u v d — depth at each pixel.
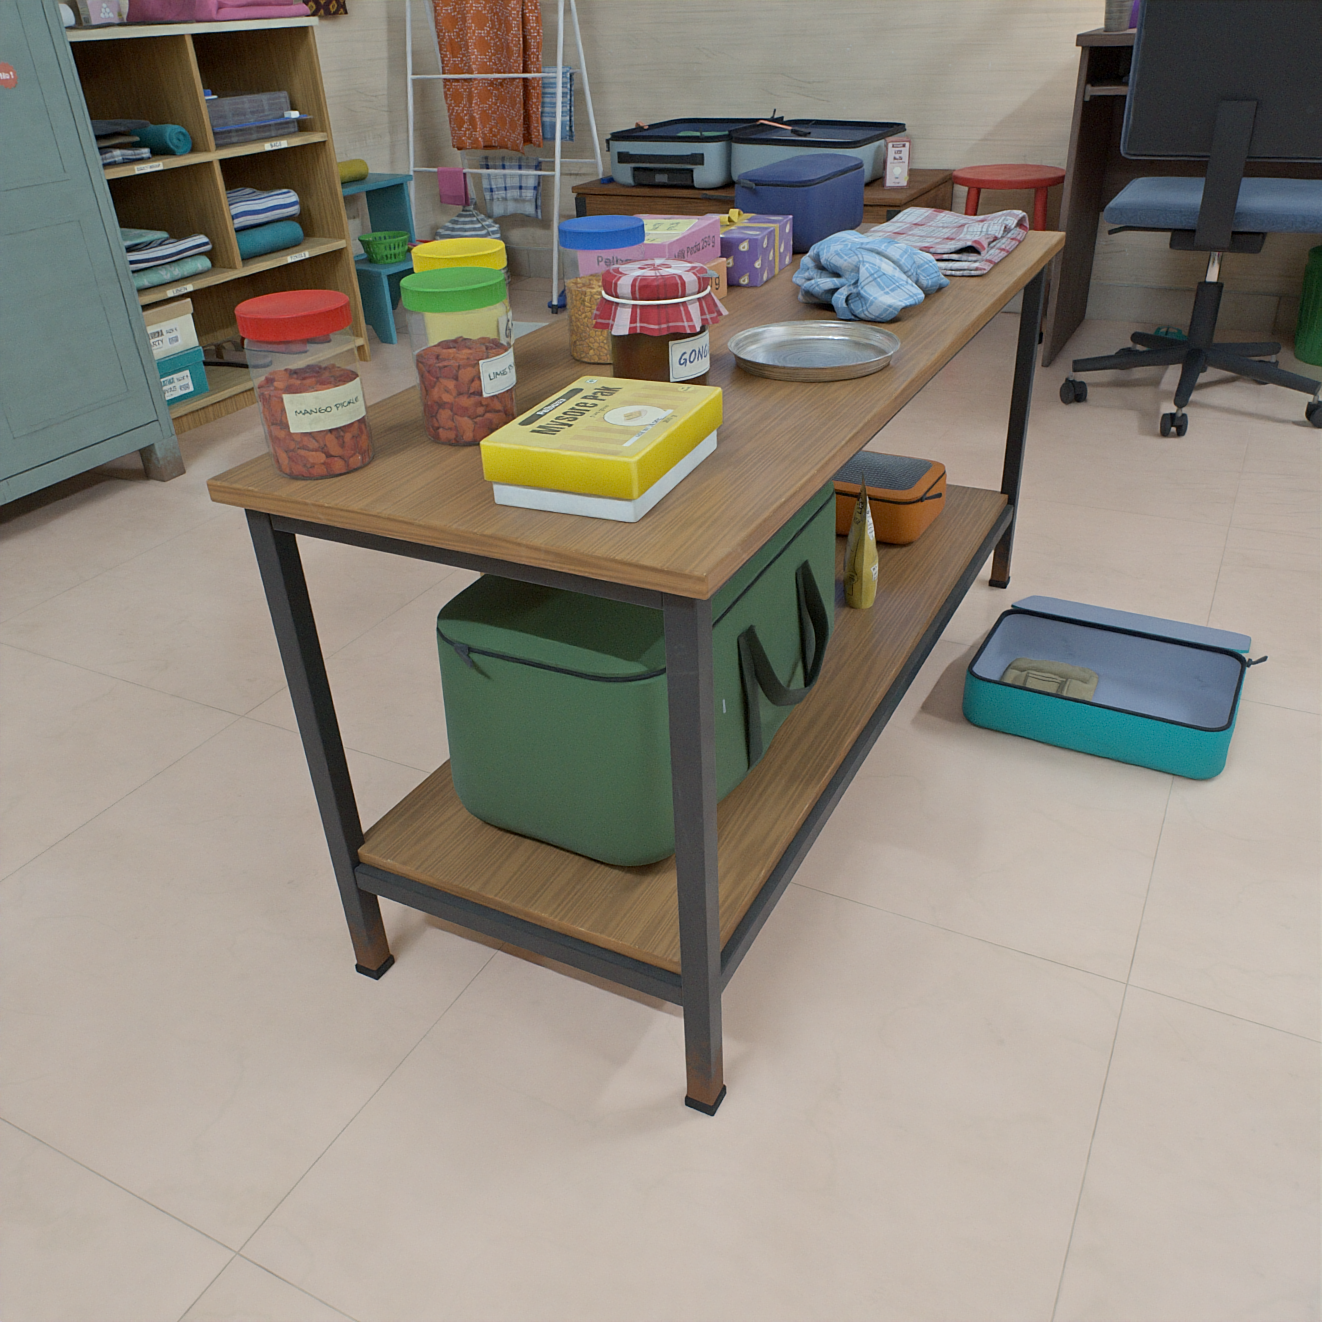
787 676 1.198
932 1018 1.123
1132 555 1.987
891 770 1.477
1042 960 1.183
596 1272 0.914
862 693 1.332
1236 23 2.076
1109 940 1.203
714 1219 0.949
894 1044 1.097
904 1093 1.049
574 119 3.786
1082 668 1.614
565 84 3.530
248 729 1.623
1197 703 1.574
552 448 0.802
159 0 2.651
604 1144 1.015
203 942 1.256
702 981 0.953
